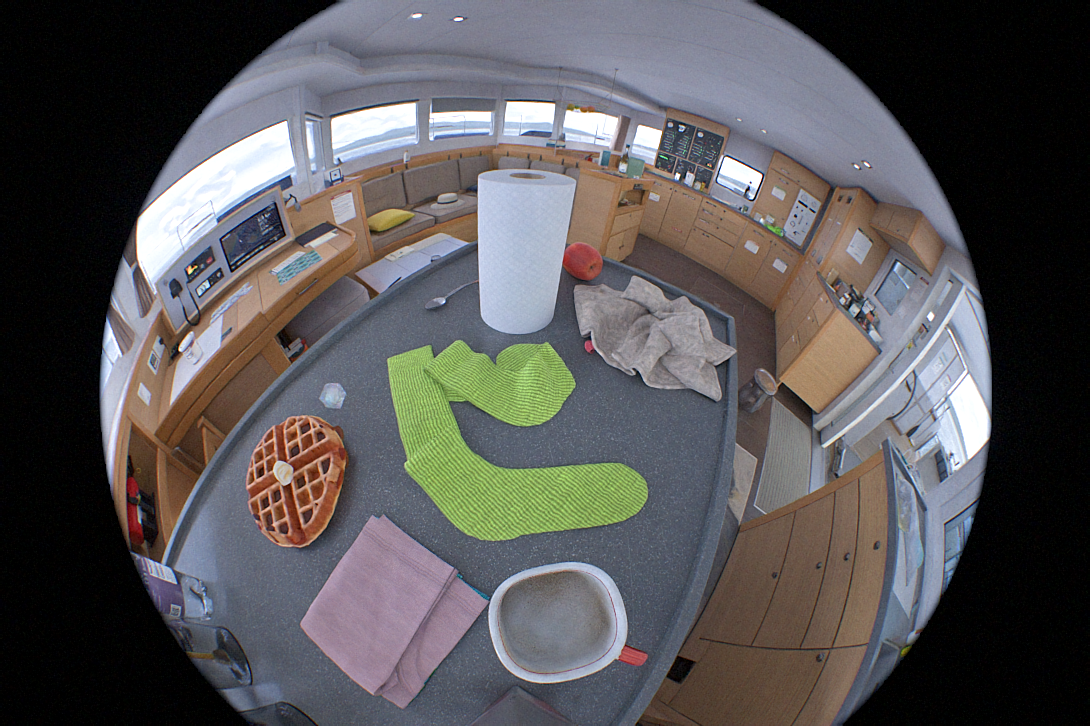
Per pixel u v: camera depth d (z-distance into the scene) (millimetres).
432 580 205
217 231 469
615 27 432
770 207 2047
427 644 169
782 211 1964
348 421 305
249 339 580
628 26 393
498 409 341
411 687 132
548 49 884
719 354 441
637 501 289
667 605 219
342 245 901
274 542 187
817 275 1527
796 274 2150
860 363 1113
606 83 1558
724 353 446
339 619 154
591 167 1997
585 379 389
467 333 418
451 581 210
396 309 440
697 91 1064
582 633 171
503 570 235
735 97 829
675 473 317
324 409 308
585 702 149
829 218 1373
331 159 1239
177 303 390
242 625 92
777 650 349
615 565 247
